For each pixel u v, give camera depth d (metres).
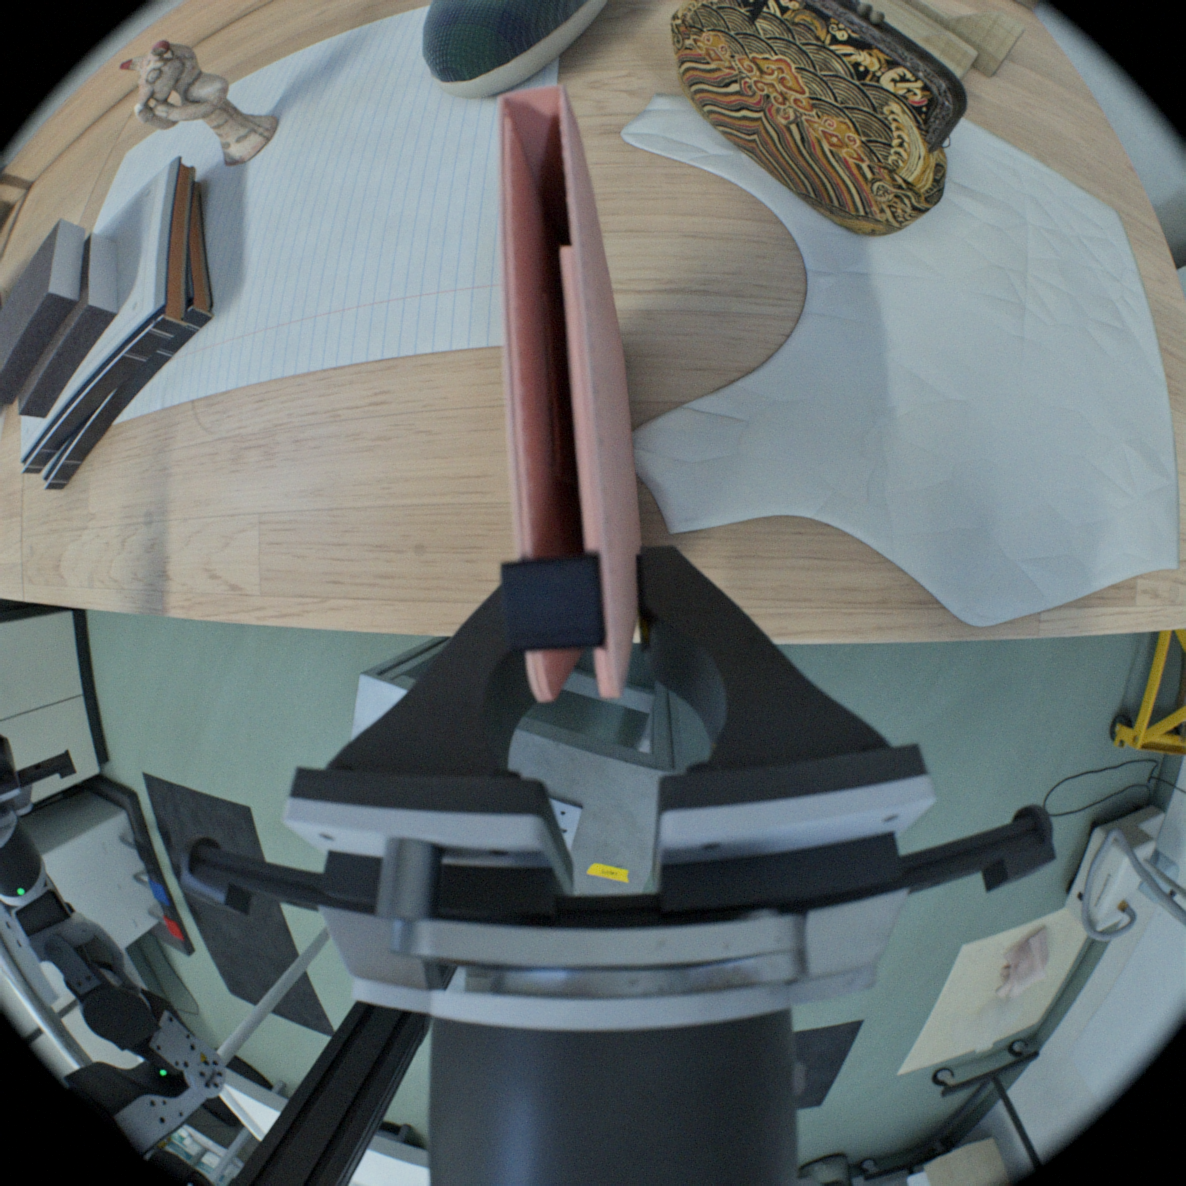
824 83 0.118
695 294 0.204
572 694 1.150
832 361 0.200
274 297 0.222
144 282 0.187
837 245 0.194
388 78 0.205
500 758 0.108
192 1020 1.528
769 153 0.172
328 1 0.201
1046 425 0.190
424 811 0.073
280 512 0.230
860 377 0.199
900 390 0.198
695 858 0.076
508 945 0.058
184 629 1.254
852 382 0.200
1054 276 0.180
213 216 0.222
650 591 0.119
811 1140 1.230
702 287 0.204
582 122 0.200
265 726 1.244
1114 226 0.165
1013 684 1.045
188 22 0.173
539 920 0.077
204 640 1.247
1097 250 0.171
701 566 0.213
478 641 0.111
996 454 0.195
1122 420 0.182
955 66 0.131
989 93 0.167
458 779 0.077
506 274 0.069
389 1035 0.320
